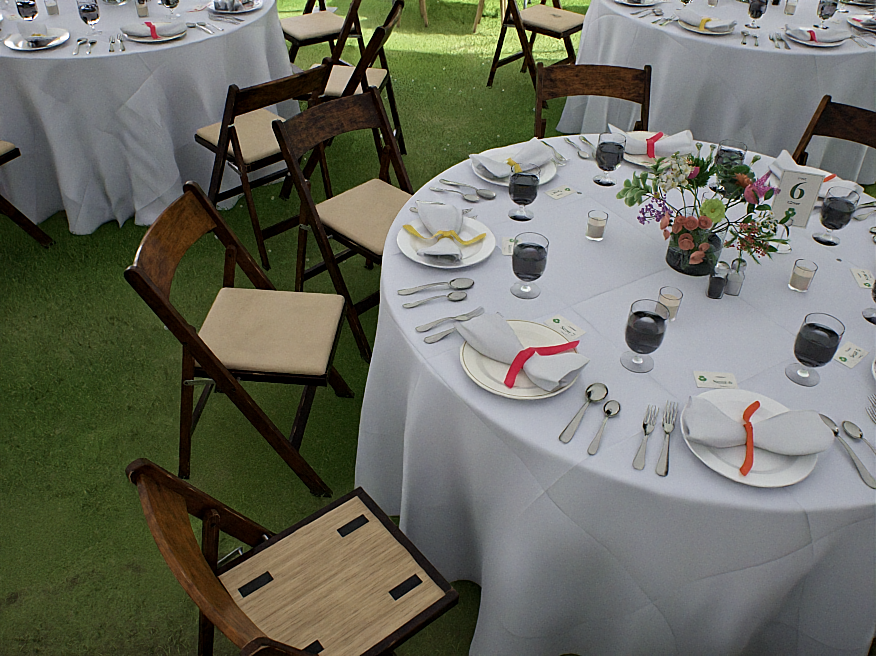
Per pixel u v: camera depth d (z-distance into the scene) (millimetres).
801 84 3301
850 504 1325
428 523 1817
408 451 1691
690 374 1581
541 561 1526
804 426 1391
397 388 1812
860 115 2713
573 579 1576
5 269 3129
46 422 2461
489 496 1585
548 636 1745
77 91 3026
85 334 2814
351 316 2664
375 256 2479
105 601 1970
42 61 2948
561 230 2016
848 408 1512
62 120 3091
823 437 1353
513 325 1664
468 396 1516
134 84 3056
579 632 1757
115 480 2283
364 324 2879
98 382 2615
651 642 1605
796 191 1879
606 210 2104
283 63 3686
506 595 1617
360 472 2140
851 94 3374
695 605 1500
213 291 3042
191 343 1914
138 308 2944
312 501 2228
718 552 1402
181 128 3332
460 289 1797
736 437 1394
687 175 1766
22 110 3132
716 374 1581
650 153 2344
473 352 1592
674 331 1692
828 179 2247
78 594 1983
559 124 4280
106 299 2984
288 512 2210
